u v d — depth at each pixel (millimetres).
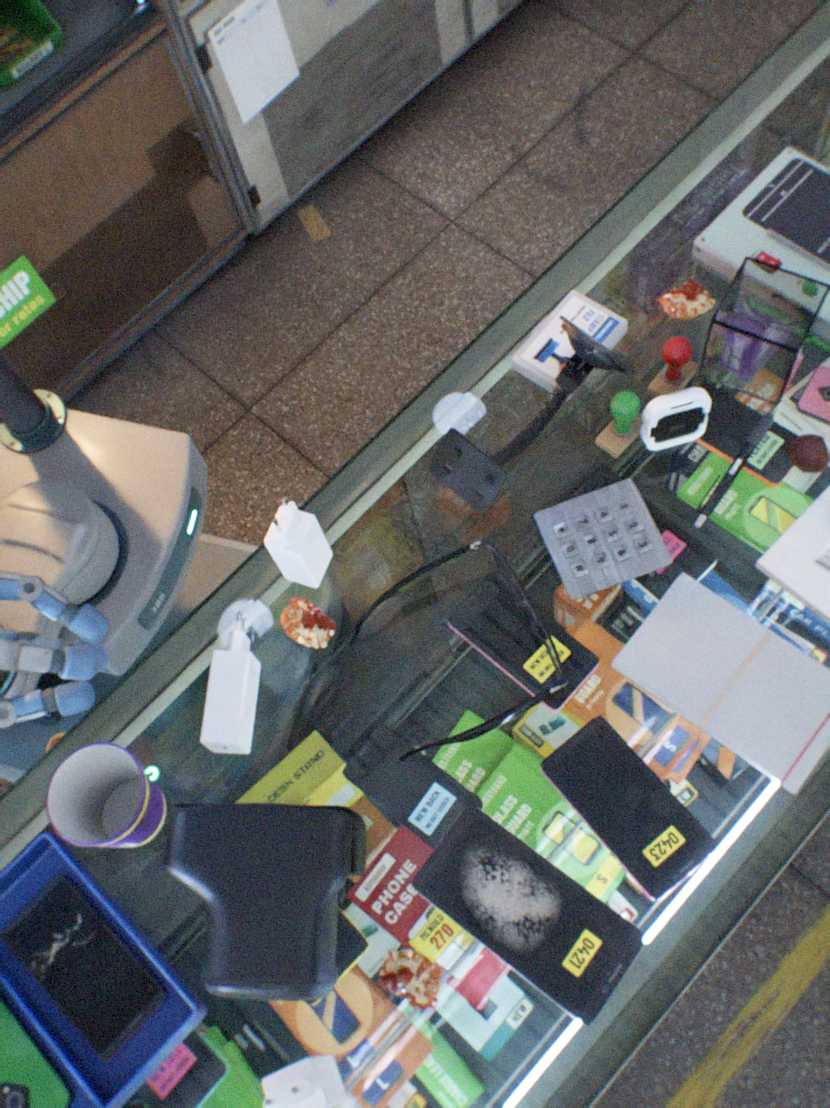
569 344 983
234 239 2218
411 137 2387
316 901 743
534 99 2389
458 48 2346
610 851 811
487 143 2354
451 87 2432
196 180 2045
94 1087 779
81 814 836
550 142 2334
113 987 808
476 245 2246
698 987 1636
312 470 2077
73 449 1336
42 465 1332
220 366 2200
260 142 2074
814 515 897
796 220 992
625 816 817
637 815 817
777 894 1675
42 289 1929
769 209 1001
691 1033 1612
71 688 853
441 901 808
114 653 1248
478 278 2212
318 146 2205
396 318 2196
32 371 2035
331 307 2227
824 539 888
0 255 1816
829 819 1710
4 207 1763
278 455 2099
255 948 735
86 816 843
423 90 2439
